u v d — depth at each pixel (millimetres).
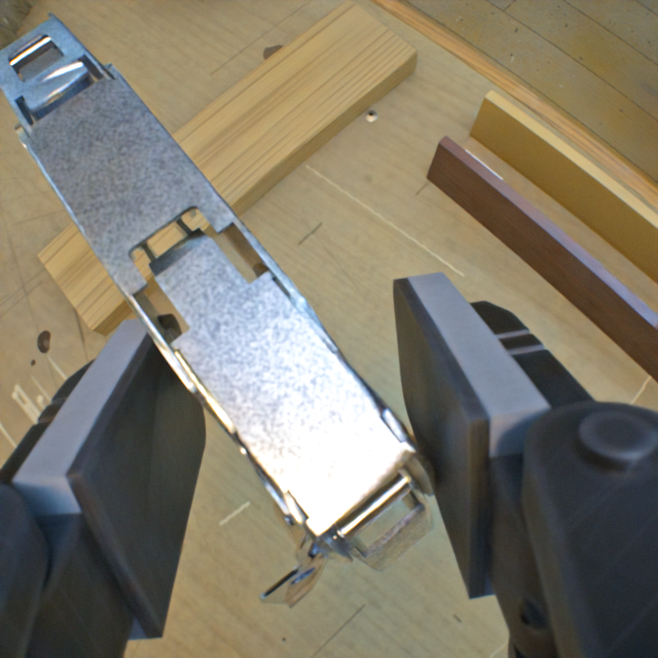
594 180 249
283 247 287
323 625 243
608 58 1182
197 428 76
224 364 57
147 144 66
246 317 58
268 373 56
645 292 265
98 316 269
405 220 285
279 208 293
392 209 287
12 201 310
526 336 59
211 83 316
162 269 60
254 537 255
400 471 64
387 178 291
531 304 269
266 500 259
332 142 299
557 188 272
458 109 297
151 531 52
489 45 1214
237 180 279
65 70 71
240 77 315
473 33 1226
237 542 255
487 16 1235
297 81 290
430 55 307
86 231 62
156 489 56
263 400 55
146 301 71
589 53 1189
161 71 321
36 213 307
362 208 288
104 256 61
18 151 319
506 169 287
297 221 290
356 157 296
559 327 265
